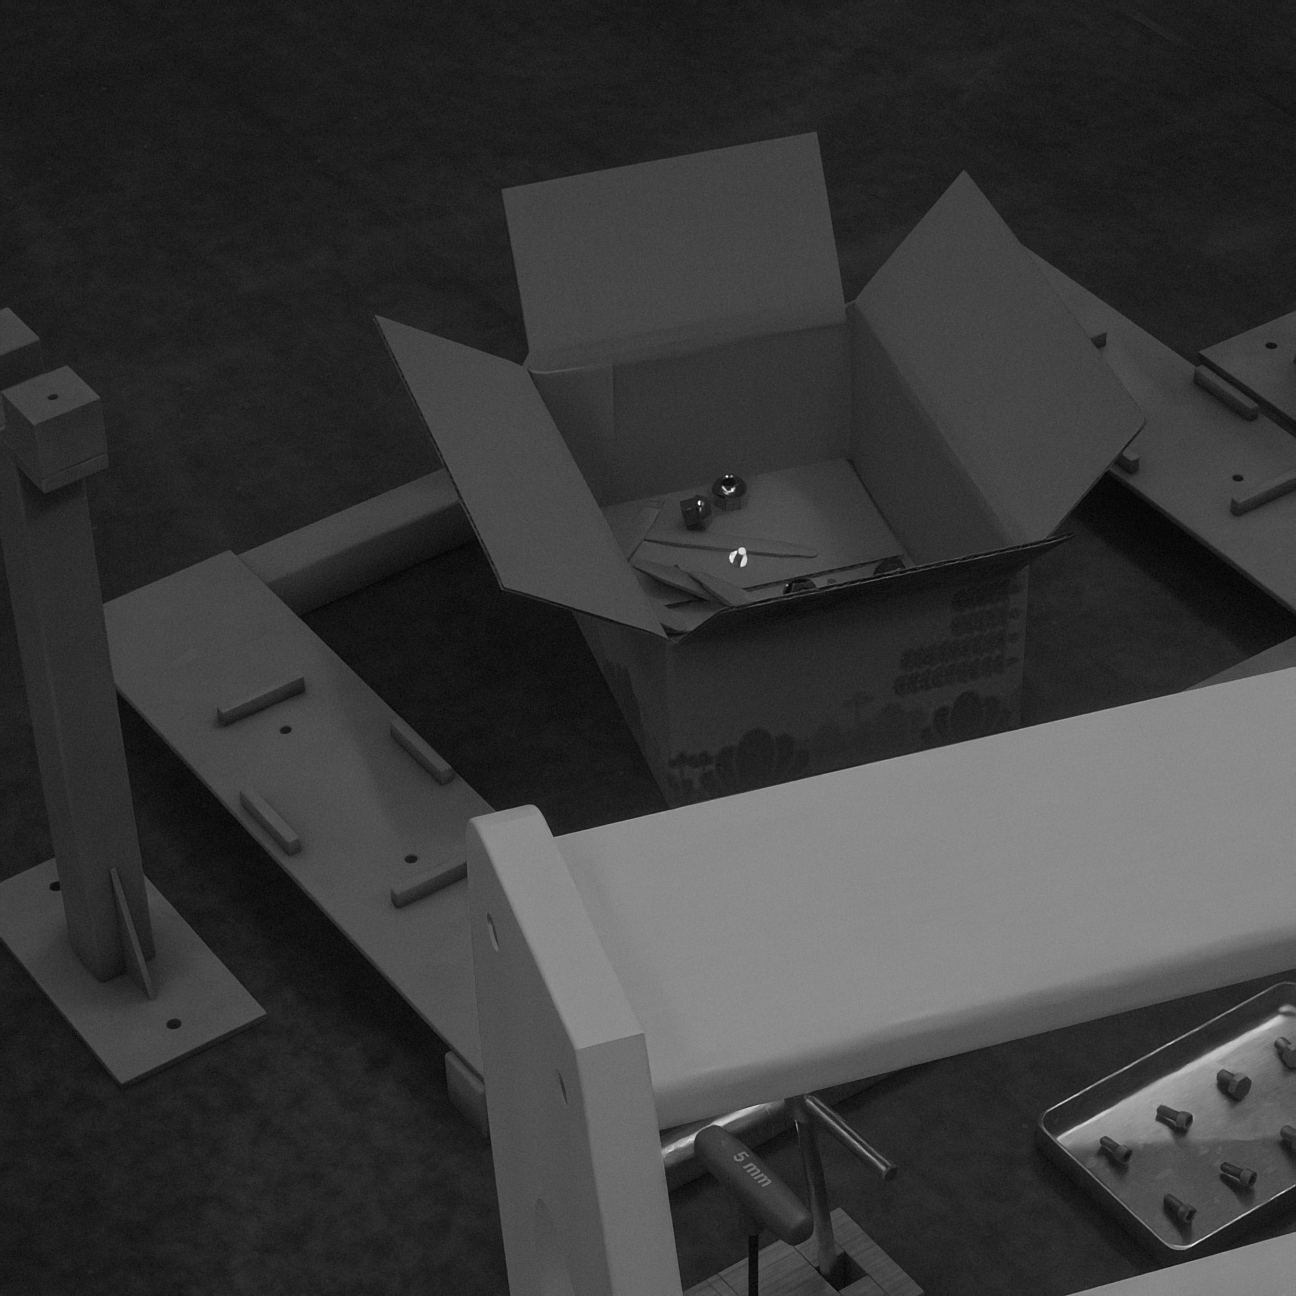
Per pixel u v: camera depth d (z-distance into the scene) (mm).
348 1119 2136
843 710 2317
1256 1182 2105
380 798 2262
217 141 2893
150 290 2740
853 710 2320
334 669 2349
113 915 2175
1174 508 2477
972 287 2401
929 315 2423
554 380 2441
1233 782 1004
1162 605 2477
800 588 2441
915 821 992
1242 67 2987
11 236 2796
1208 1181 2105
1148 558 2513
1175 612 2472
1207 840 988
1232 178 2862
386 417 2622
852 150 2883
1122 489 2568
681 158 2430
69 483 1914
